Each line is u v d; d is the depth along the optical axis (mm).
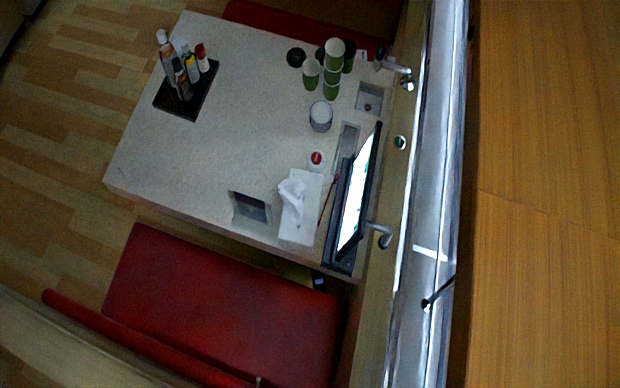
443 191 868
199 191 1237
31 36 2478
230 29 1514
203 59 1366
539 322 507
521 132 630
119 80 2309
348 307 1422
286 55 1454
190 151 1294
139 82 2301
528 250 548
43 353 531
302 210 1150
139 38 2445
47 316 790
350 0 1825
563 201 581
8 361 1656
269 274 1424
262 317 1362
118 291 1384
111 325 1001
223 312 1362
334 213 968
